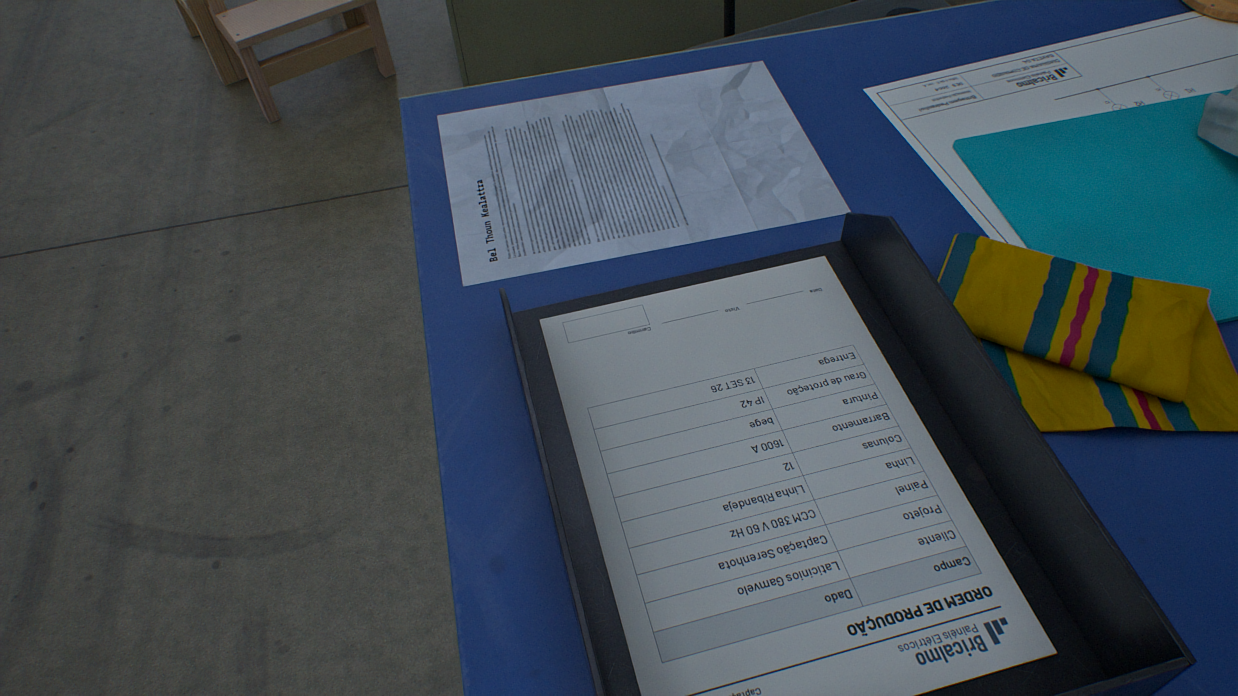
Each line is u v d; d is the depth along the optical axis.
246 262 1.717
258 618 1.254
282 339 1.587
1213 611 0.462
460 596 0.484
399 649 1.217
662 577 0.480
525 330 0.599
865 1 1.355
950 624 0.457
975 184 0.679
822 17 1.331
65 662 1.225
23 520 1.372
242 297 1.657
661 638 0.459
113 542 1.341
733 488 0.513
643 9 1.655
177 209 1.825
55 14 2.348
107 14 2.337
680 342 0.585
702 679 0.445
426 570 1.290
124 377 1.546
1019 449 0.471
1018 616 0.459
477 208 0.685
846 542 0.489
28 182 1.902
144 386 1.531
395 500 1.367
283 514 1.359
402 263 1.697
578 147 0.728
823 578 0.476
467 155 0.727
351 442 1.439
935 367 0.543
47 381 1.547
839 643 0.453
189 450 1.442
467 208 0.686
